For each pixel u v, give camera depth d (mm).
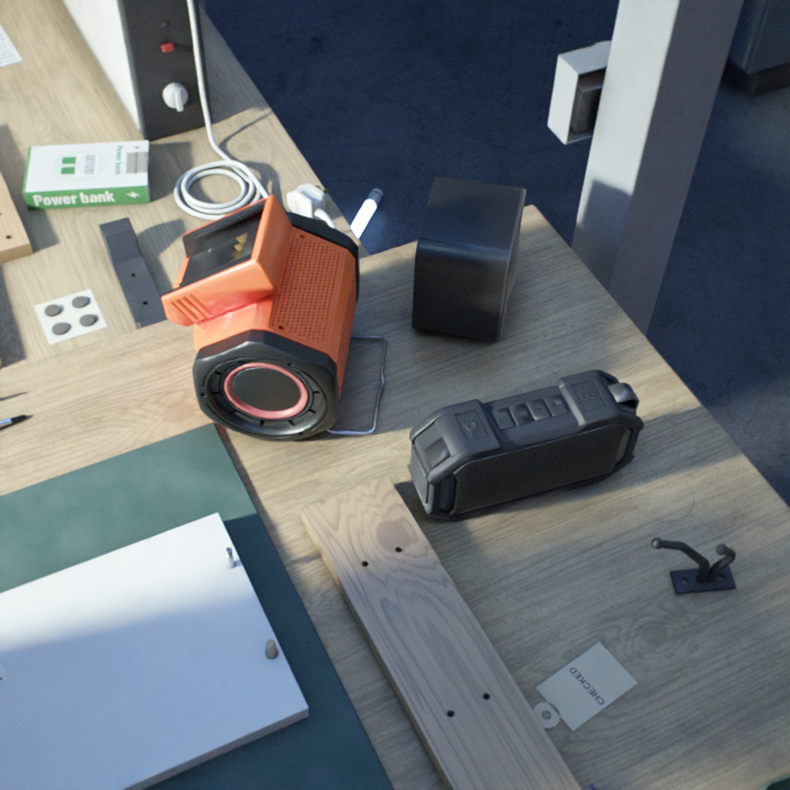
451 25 3026
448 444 942
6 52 1839
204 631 912
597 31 3024
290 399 1010
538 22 3045
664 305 2377
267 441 1061
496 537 999
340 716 886
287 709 872
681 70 1069
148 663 893
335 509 993
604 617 951
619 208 1201
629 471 1049
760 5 2615
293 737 874
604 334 1159
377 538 975
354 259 1065
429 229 1067
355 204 2557
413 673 895
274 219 973
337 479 1035
